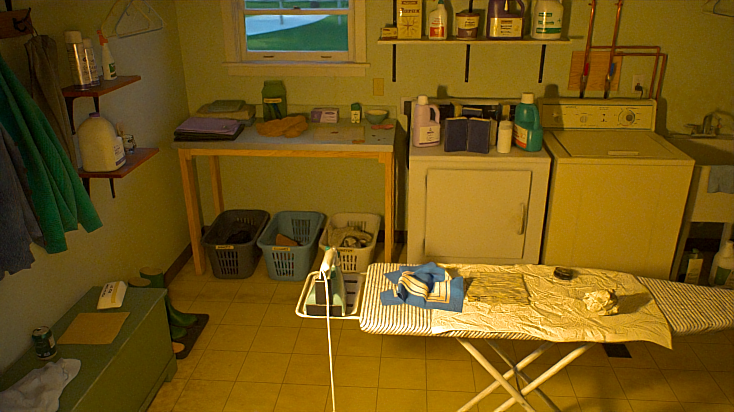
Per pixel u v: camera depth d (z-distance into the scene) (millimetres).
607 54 3456
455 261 3216
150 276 2999
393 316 1633
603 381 2699
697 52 3431
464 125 2995
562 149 3065
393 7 3460
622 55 3422
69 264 2514
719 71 3463
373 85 3651
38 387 1961
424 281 1760
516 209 3035
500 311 1651
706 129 3603
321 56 3643
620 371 2765
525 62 3529
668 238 3054
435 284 1757
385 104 3698
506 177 2970
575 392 2631
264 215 3932
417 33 3346
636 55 3416
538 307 1669
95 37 2678
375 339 3018
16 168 1948
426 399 2595
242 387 2678
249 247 3522
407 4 3284
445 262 3224
